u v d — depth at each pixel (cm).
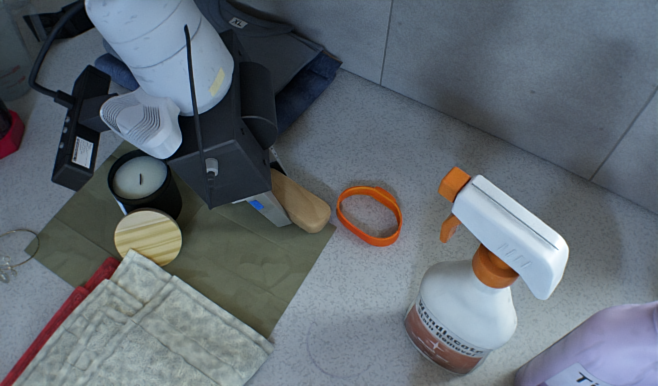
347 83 69.9
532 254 29.4
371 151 63.4
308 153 63.0
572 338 36.7
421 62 62.5
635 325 32.0
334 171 61.6
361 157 62.8
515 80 56.8
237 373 45.7
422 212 58.7
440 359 46.5
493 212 30.4
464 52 57.9
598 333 33.7
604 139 55.7
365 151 63.4
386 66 66.3
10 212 57.1
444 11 55.2
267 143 44.5
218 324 49.0
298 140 64.1
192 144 39.6
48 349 46.5
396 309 52.1
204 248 55.3
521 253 30.0
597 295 53.2
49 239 55.2
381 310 52.0
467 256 55.6
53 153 62.1
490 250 32.3
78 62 71.5
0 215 56.8
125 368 44.8
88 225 56.4
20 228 55.9
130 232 51.1
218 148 38.9
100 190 59.1
